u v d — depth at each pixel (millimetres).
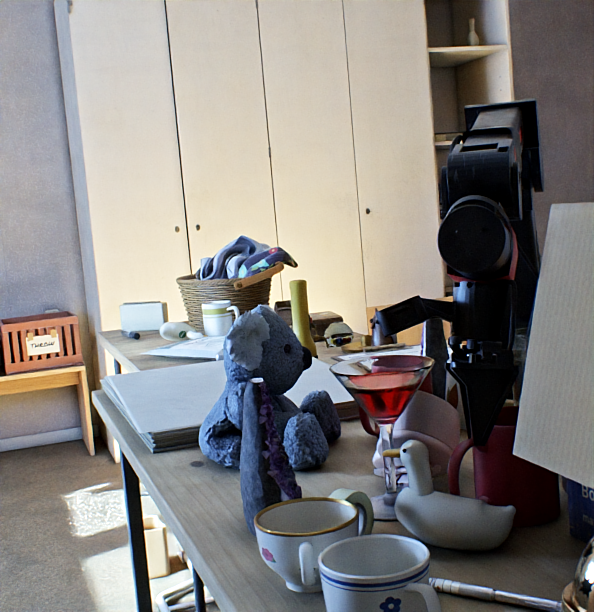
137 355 2413
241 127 4180
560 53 5375
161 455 1252
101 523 3343
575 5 5384
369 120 4383
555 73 5374
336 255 4378
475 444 874
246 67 4170
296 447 1110
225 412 1162
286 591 783
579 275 762
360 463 1135
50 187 4518
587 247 758
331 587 645
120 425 1451
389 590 629
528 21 5293
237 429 1165
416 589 621
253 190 4220
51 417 4597
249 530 933
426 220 4515
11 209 4467
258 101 4202
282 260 2736
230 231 4191
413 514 838
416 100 4453
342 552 696
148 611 1758
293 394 1432
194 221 4125
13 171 4458
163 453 1261
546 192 5411
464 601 735
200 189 4126
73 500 3645
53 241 4540
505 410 947
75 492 3748
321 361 1695
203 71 4097
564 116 5414
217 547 897
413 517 838
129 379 1684
